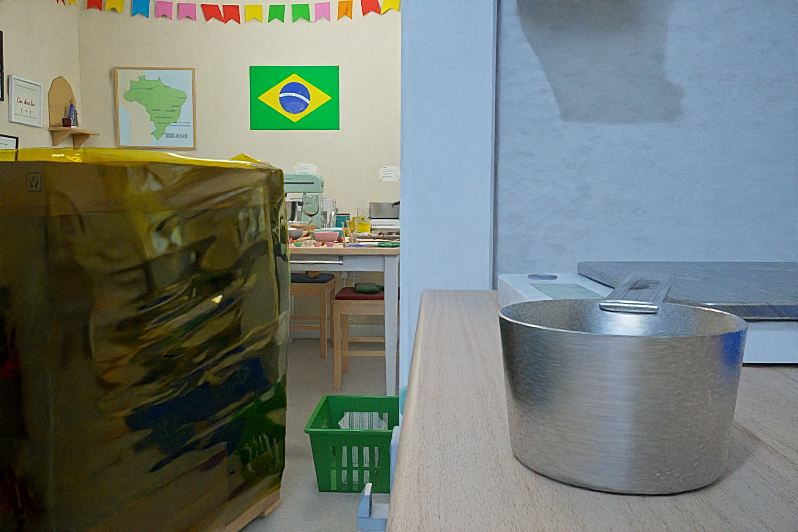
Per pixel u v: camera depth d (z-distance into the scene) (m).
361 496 0.573
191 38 4.966
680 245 0.498
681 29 0.486
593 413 0.149
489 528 0.136
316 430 2.382
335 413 2.788
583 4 0.487
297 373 4.086
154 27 4.972
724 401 0.152
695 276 0.346
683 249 0.498
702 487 0.156
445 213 0.489
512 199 0.500
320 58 4.937
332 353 4.612
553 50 0.490
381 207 4.606
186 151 5.033
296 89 4.958
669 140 0.492
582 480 0.152
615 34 0.488
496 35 0.491
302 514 2.274
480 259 0.491
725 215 0.494
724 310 0.260
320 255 3.189
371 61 4.923
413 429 0.193
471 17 0.478
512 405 0.167
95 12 4.982
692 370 0.145
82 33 4.998
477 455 0.174
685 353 0.144
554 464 0.156
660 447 0.147
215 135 5.015
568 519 0.140
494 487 0.155
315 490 2.459
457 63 0.480
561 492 0.152
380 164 4.978
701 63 0.487
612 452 0.149
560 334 0.149
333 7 4.904
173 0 4.950
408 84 0.496
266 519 2.239
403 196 0.503
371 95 4.942
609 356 0.145
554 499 0.149
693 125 0.490
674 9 0.485
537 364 0.155
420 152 0.487
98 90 5.026
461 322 0.359
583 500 0.149
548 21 0.489
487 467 0.166
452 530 0.135
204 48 4.968
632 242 0.499
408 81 0.496
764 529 0.137
